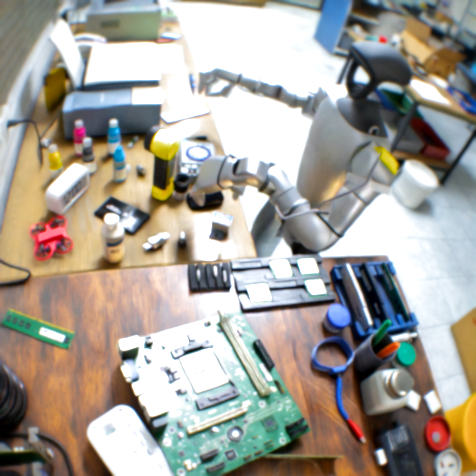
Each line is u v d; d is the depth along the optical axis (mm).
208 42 3173
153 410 491
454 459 583
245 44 3271
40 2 960
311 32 3907
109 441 489
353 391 627
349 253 2036
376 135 700
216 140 1162
